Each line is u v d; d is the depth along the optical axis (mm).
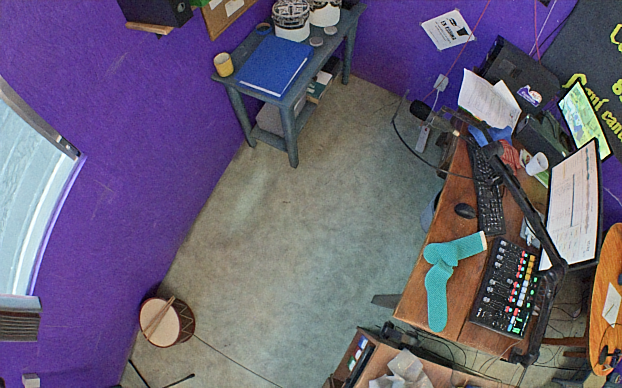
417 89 1937
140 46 768
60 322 761
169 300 1379
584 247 578
